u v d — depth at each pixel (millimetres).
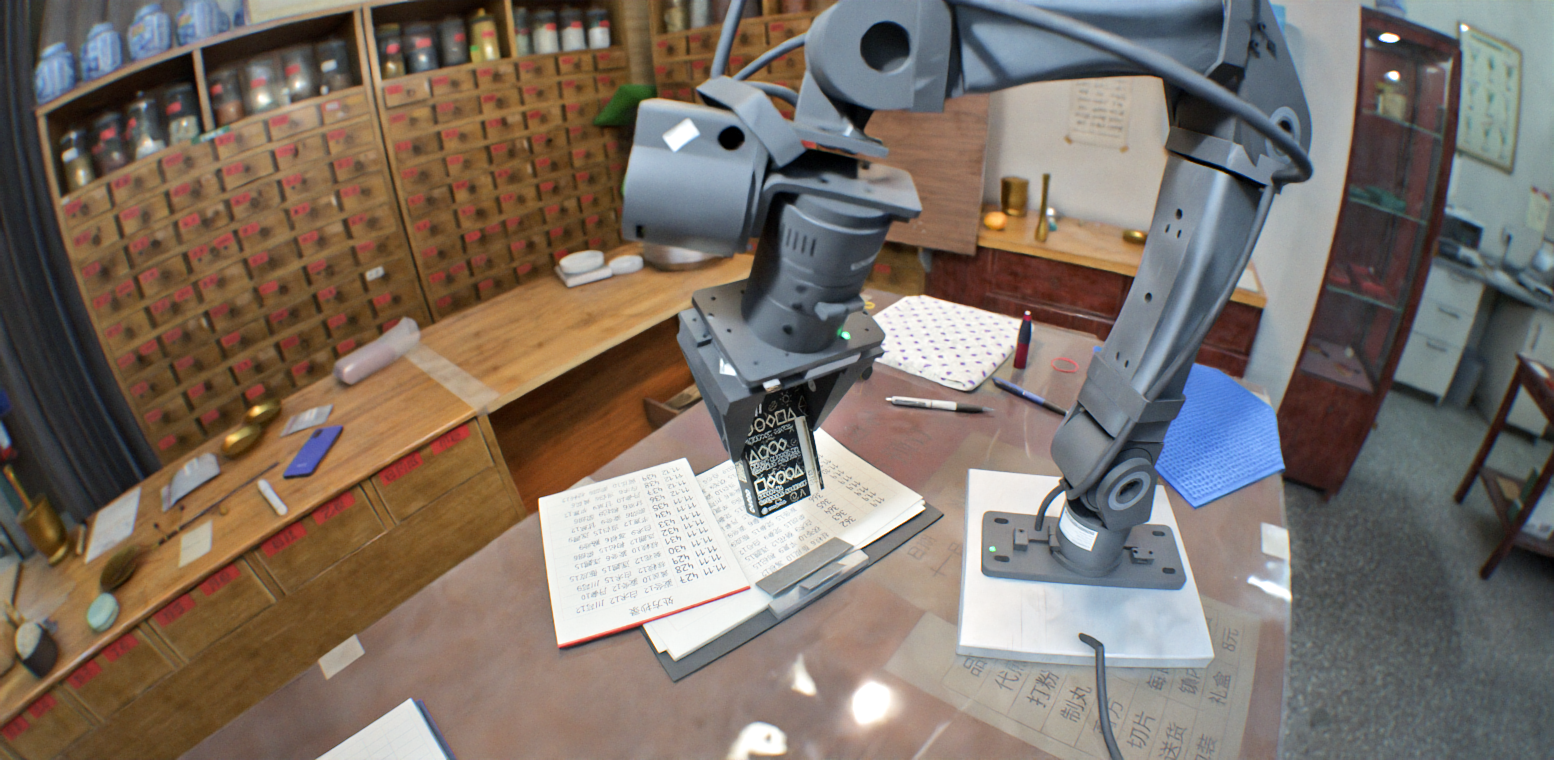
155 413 1172
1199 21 207
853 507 545
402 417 946
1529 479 785
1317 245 1278
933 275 1820
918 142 1578
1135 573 404
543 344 1178
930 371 751
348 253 1676
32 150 803
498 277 2216
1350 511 1447
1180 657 334
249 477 781
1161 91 1428
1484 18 983
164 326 1165
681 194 242
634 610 444
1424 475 1458
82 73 702
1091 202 1752
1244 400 635
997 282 1689
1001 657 382
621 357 1415
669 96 2194
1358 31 893
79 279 868
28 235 888
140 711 440
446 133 1847
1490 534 1036
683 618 439
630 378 1459
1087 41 161
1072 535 412
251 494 738
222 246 1286
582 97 2285
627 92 2227
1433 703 692
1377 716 776
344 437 892
